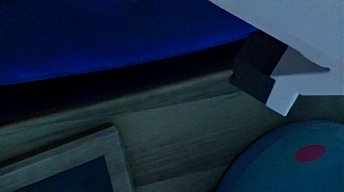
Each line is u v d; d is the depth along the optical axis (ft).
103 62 0.907
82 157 0.860
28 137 0.853
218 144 0.992
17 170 0.824
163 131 0.943
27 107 0.899
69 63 0.910
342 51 0.288
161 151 0.950
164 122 0.940
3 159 0.845
